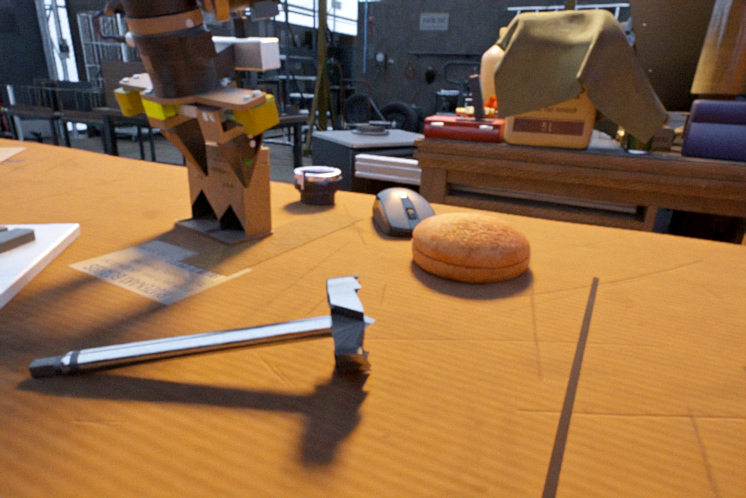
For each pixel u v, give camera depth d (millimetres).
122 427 235
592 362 304
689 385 285
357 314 265
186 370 280
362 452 224
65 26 7152
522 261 423
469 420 248
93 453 219
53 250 428
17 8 6536
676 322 359
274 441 229
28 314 337
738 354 320
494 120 1197
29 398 254
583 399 268
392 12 8680
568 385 279
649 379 289
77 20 6892
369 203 655
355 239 512
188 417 243
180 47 383
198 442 227
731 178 992
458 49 8378
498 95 1118
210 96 399
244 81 9065
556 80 1072
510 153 1154
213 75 414
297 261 447
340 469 214
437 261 415
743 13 961
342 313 273
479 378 283
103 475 208
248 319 340
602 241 531
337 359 255
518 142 1146
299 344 311
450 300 380
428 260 421
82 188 678
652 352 318
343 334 270
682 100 1726
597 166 1088
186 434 232
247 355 297
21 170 771
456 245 407
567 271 447
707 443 240
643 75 1038
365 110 8715
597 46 1004
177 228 526
